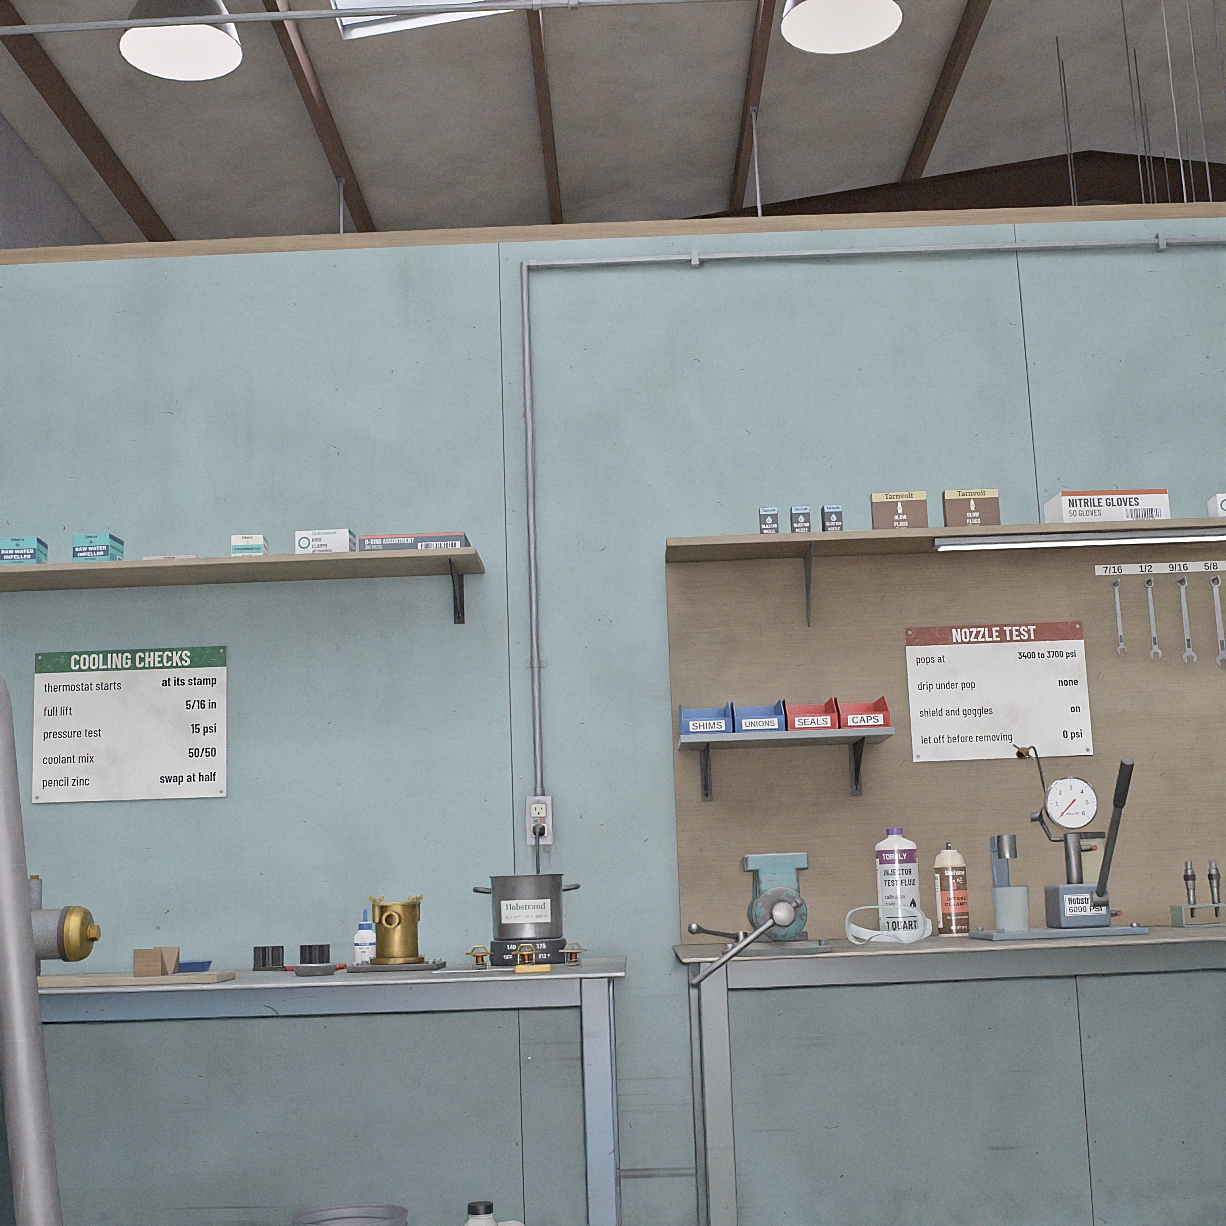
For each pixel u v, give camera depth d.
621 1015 3.550
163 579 3.648
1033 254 3.830
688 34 8.373
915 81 9.338
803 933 2.868
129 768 3.651
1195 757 3.605
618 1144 3.427
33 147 8.299
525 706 3.667
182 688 3.680
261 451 3.776
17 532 3.752
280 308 3.834
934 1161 3.489
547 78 8.411
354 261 3.851
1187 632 3.631
